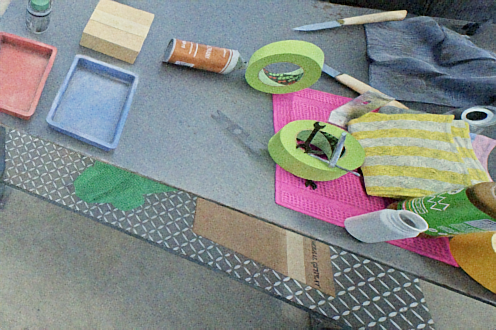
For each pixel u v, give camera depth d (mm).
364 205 760
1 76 895
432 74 935
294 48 818
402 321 1184
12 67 914
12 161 1380
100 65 898
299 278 1215
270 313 1433
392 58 955
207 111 872
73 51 964
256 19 1061
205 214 1306
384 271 1256
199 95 899
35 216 1565
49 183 1338
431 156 757
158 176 768
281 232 1291
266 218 733
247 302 1445
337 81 940
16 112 798
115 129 822
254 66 871
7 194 1606
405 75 952
